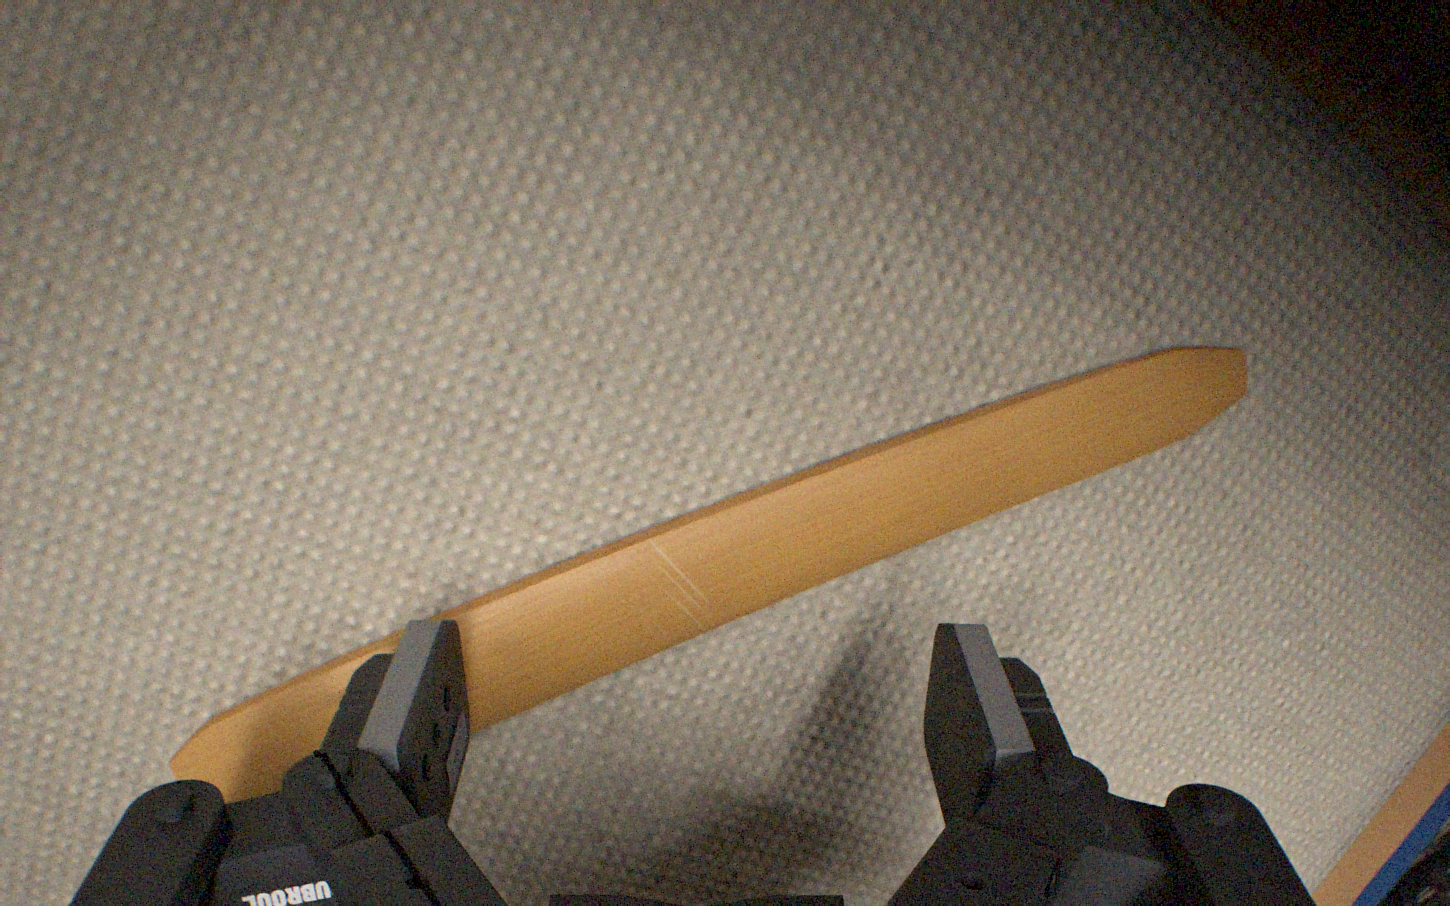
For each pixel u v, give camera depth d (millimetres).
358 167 158
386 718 151
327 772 137
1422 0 175
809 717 239
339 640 203
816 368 195
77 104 141
